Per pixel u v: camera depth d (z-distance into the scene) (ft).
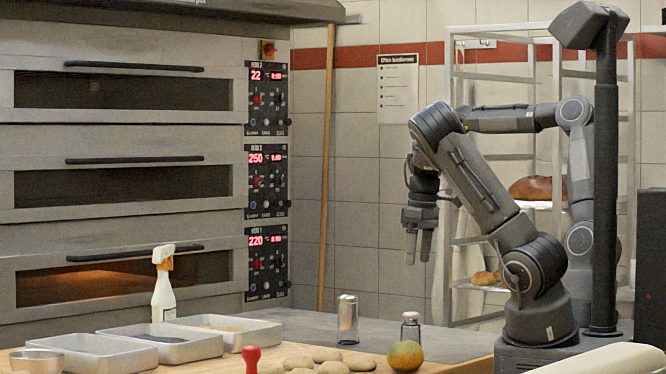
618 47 14.818
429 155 7.900
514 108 9.575
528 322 7.709
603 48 8.108
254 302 16.179
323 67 17.924
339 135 17.766
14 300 12.995
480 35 14.359
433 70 16.655
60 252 13.496
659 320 7.803
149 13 14.568
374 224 17.398
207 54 15.367
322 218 17.627
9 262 12.935
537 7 15.555
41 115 13.227
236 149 15.833
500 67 15.956
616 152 8.120
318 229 18.079
